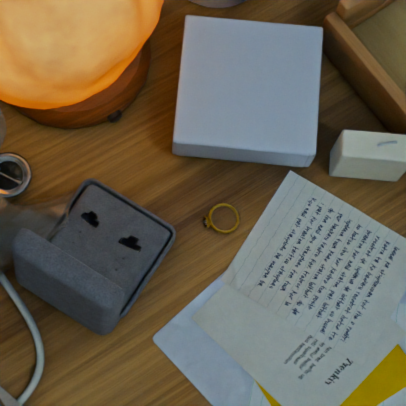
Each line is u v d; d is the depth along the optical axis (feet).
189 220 2.025
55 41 1.675
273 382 1.920
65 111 2.023
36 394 1.921
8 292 1.968
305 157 1.962
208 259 2.001
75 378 1.931
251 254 1.998
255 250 2.001
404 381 1.922
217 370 1.933
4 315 1.967
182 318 1.963
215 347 1.946
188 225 2.022
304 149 1.949
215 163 2.061
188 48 2.013
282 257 1.994
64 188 2.045
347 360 1.931
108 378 1.930
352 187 2.046
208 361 1.938
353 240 2.008
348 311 1.959
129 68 2.051
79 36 1.668
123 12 1.671
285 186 2.044
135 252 1.941
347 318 1.955
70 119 2.033
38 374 1.918
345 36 2.004
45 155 2.067
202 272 1.993
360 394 1.914
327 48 2.099
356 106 2.099
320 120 2.089
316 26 2.154
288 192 2.040
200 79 1.993
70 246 1.930
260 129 1.961
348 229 2.014
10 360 1.941
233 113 1.971
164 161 2.063
